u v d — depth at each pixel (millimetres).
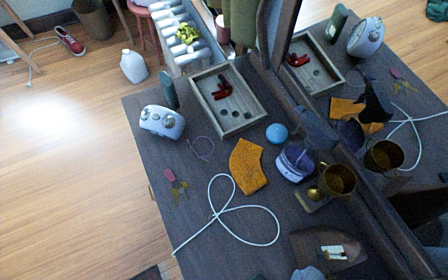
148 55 1979
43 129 1682
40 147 1626
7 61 1896
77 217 1446
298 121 709
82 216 1449
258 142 729
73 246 1380
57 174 1552
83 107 1762
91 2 1931
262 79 822
